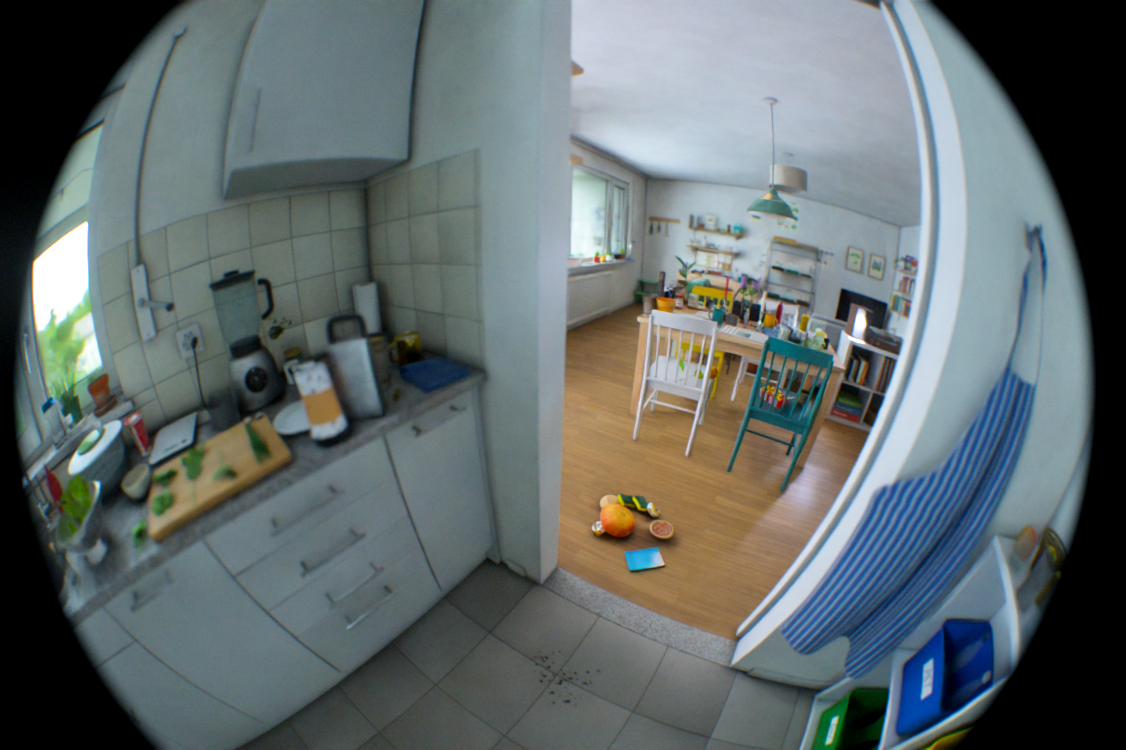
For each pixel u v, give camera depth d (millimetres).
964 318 244
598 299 4682
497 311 818
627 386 2935
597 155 3840
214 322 650
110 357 359
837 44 482
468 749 588
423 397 776
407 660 864
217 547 372
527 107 556
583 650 966
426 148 745
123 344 359
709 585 1185
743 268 5072
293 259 835
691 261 5566
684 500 1677
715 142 2608
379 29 463
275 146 447
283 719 456
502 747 610
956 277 244
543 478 987
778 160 2596
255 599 439
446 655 913
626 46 1136
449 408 884
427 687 781
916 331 396
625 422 2399
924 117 184
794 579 734
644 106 2021
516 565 1263
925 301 363
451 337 956
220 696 255
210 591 339
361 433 626
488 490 1134
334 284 998
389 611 822
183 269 505
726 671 812
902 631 308
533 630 1043
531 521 1078
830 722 405
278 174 557
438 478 909
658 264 5941
